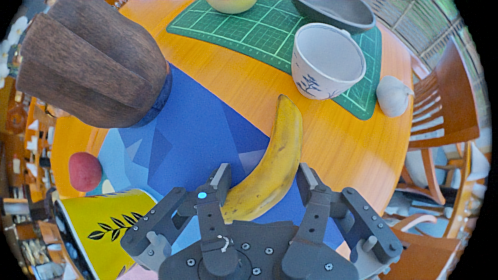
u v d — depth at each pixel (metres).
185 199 0.089
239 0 0.137
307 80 0.099
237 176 0.144
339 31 0.084
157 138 0.166
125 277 0.145
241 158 0.146
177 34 0.192
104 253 0.050
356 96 0.134
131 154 0.170
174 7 0.216
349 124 0.134
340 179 0.128
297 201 0.131
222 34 0.175
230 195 0.115
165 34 0.201
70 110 0.071
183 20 0.196
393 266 0.102
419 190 0.285
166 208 0.073
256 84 0.158
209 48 0.177
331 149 0.135
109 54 0.072
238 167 0.145
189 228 0.143
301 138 0.119
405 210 0.569
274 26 0.164
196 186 0.149
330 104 0.141
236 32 0.171
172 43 0.192
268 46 0.160
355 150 0.129
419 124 0.249
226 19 0.179
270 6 0.172
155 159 0.162
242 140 0.148
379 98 0.117
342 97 0.137
